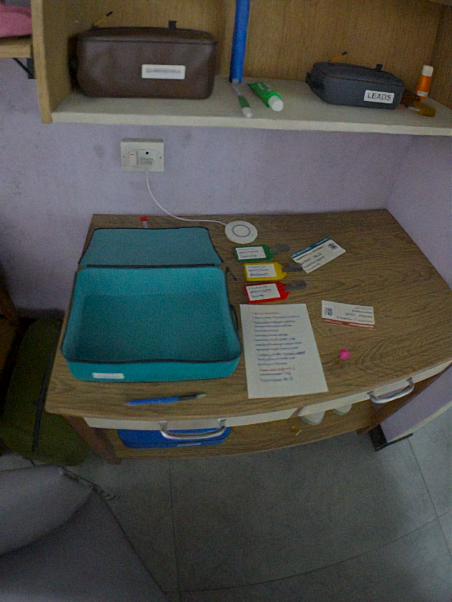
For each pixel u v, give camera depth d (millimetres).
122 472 701
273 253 791
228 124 520
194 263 653
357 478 658
